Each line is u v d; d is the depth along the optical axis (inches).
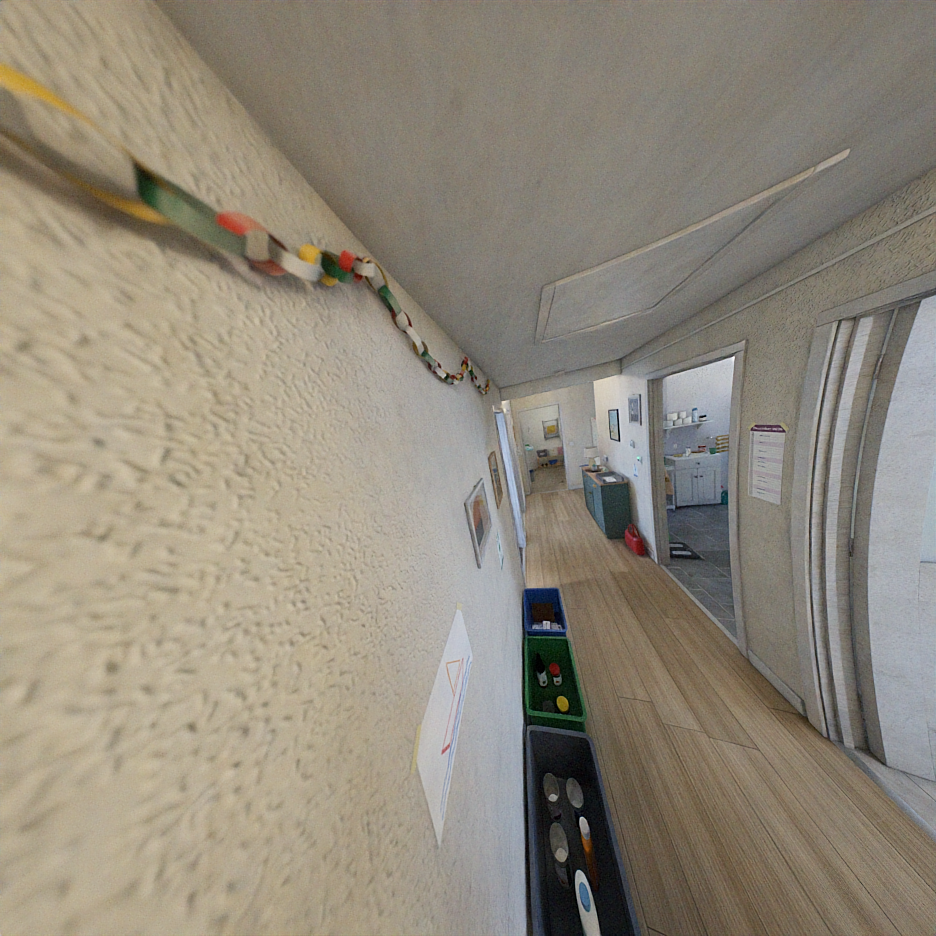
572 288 34.45
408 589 19.28
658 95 16.75
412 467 22.62
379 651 15.55
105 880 7.48
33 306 7.25
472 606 33.65
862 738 56.49
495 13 12.47
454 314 34.81
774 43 17.00
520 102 14.90
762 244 39.08
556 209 21.49
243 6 11.66
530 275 29.44
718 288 51.71
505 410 138.69
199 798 8.62
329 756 12.21
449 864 21.44
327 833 12.16
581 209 22.21
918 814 51.35
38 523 6.70
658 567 104.88
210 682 8.70
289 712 10.69
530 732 53.79
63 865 7.04
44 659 6.68
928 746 52.86
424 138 15.26
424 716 19.51
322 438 13.47
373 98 13.70
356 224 19.19
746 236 34.11
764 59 17.45
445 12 12.17
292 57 12.57
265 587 10.11
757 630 65.23
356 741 13.59
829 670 54.36
